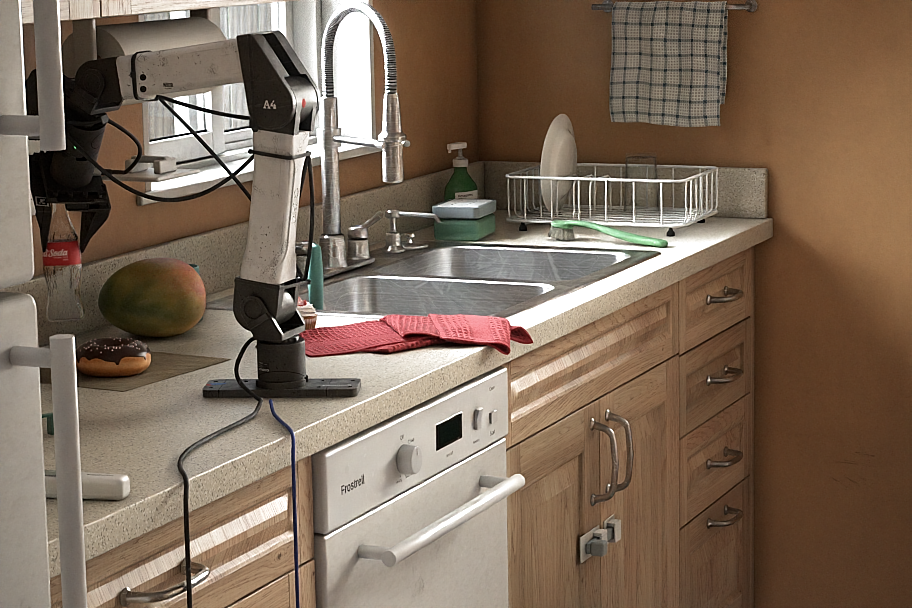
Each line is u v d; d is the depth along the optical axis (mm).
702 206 4457
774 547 4719
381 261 4110
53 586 2364
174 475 2555
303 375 2979
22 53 2009
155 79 2956
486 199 4459
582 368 3766
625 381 3951
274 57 2896
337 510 2922
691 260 4140
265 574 2786
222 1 3185
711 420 4416
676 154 4671
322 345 3292
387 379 3066
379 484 3033
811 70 4531
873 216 4527
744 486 4642
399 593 3117
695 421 4324
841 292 4578
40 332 3352
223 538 2691
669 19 4561
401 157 3791
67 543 2015
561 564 3713
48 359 1995
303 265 3885
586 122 4738
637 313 3991
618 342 3911
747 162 4613
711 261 4249
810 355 4624
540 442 3599
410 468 3072
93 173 3088
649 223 4395
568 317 3586
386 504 3067
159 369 3160
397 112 3777
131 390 3026
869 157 4512
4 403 2008
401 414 3103
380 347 3261
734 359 4542
